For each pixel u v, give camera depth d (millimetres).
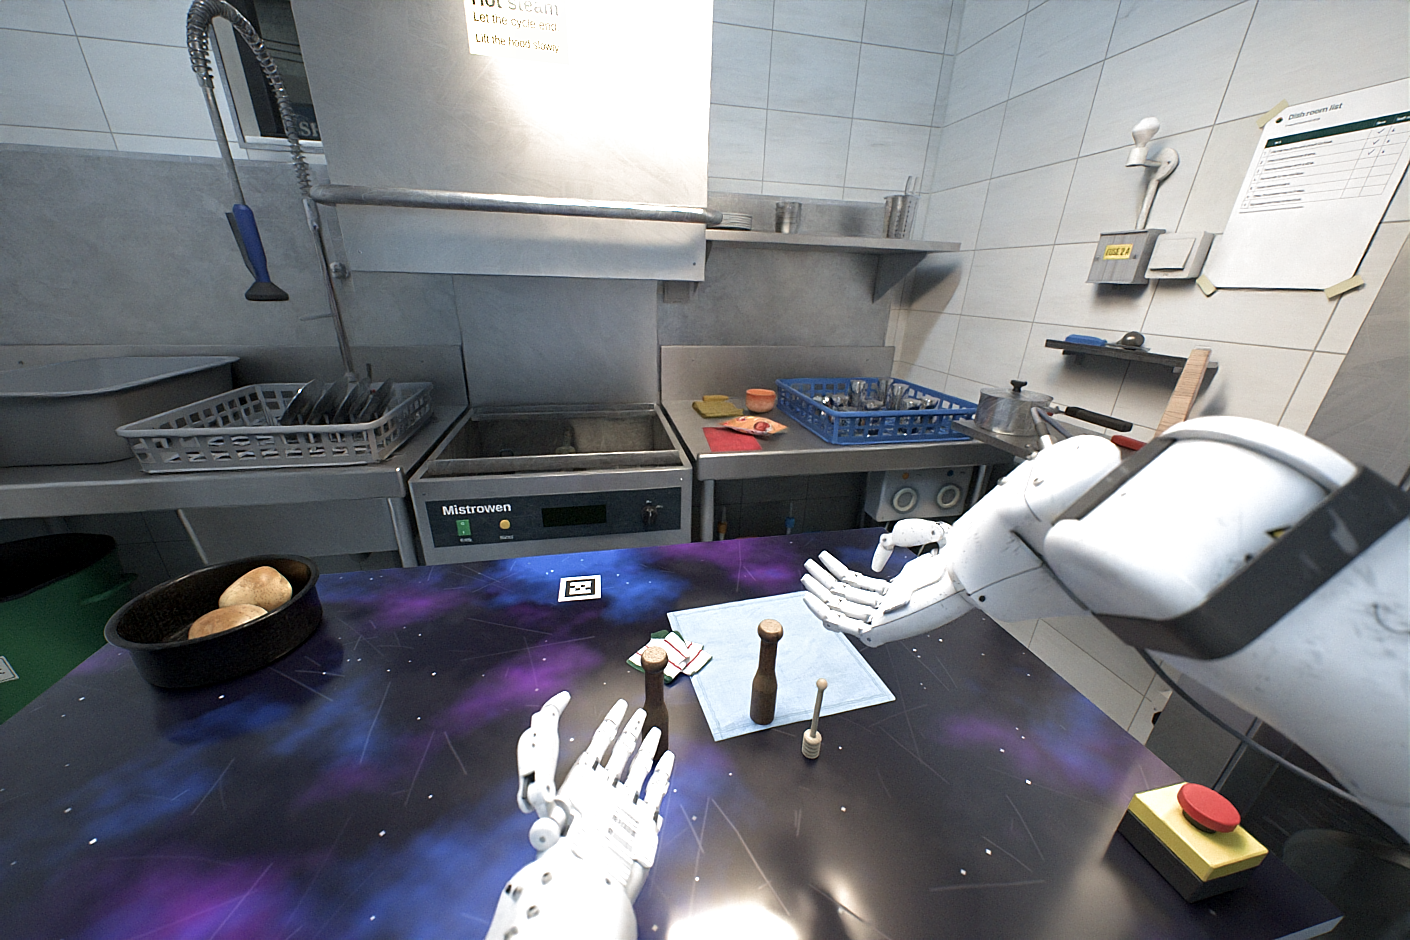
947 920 431
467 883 447
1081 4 1220
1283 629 195
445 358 1637
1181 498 223
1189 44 1010
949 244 1559
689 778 547
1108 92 1169
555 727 347
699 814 511
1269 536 206
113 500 988
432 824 494
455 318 1617
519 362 1658
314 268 1487
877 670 709
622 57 864
